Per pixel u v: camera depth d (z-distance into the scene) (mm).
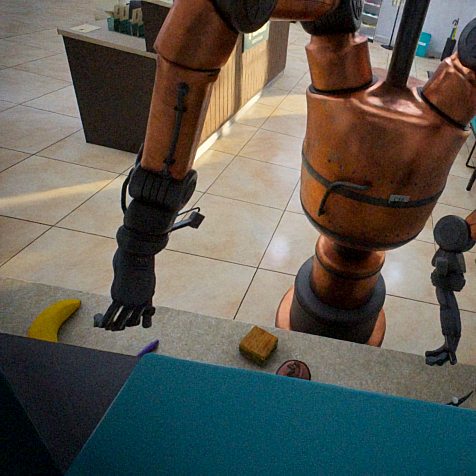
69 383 200
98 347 638
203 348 681
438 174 793
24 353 206
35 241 1780
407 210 804
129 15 2538
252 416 96
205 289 1795
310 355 722
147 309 548
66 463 173
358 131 708
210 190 2415
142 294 521
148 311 548
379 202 770
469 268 2418
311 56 726
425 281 2218
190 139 471
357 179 748
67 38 2128
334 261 1030
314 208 843
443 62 772
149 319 548
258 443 91
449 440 103
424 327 1935
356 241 846
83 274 1700
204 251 1987
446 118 772
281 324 1202
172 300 1704
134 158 2492
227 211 2291
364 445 97
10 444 127
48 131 2501
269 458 89
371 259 1074
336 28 705
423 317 1988
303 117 3701
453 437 104
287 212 2426
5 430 123
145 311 548
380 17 7398
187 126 454
